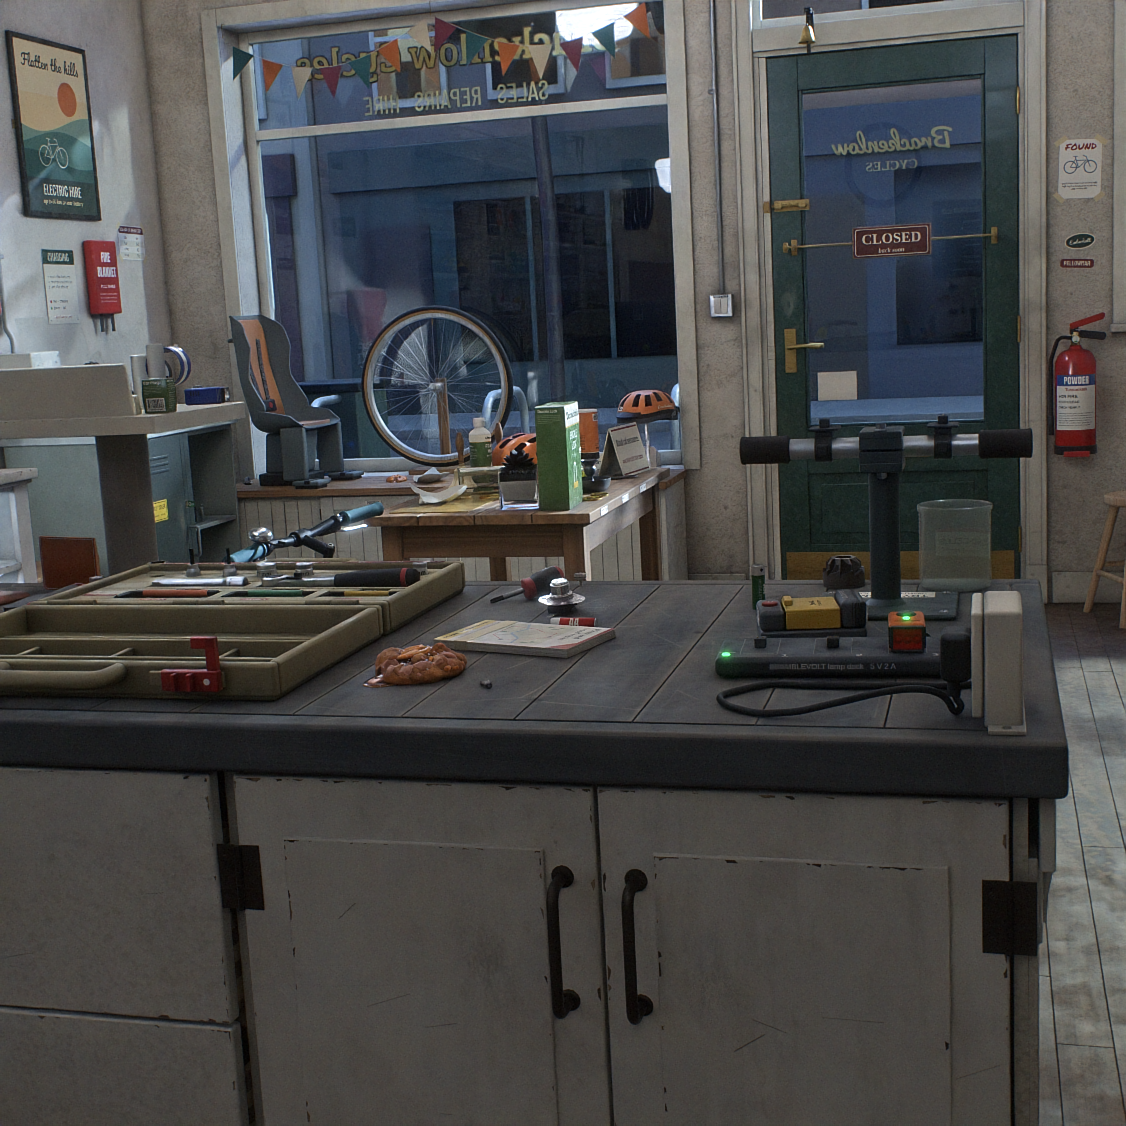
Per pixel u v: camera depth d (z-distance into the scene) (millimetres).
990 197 5764
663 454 6440
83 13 6117
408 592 1723
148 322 6572
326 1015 1373
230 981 1405
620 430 4569
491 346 6454
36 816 1424
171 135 6596
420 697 1393
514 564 6074
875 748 1189
